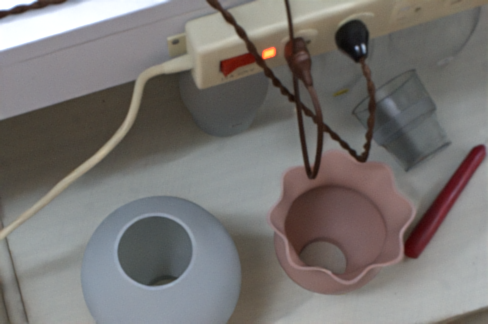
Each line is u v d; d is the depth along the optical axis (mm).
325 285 731
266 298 824
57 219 868
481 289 812
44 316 834
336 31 595
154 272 821
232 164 875
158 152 886
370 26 607
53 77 601
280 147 878
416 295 815
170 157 883
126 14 556
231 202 861
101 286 688
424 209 844
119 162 885
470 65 895
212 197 864
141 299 670
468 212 840
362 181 731
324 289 737
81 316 831
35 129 906
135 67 621
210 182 870
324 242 840
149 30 582
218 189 867
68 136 900
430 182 853
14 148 900
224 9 557
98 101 912
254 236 847
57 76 601
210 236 692
